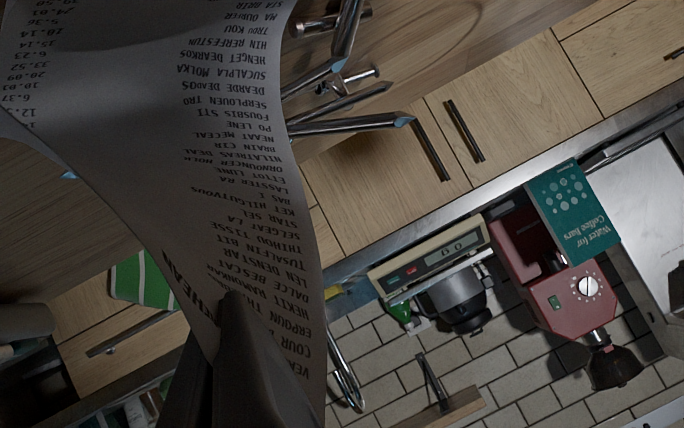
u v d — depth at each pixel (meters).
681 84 1.537
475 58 0.315
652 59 1.570
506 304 2.167
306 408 0.093
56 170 0.198
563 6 0.306
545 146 1.579
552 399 2.123
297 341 0.114
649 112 1.539
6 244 0.236
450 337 2.178
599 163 1.716
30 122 0.148
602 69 1.581
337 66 0.176
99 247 0.299
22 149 0.175
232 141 0.158
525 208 1.924
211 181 0.140
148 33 0.148
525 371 2.140
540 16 0.303
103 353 1.656
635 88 1.568
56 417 1.634
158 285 1.558
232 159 0.152
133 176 0.127
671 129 2.010
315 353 0.115
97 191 0.073
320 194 1.631
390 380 2.187
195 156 0.149
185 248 0.110
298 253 0.132
